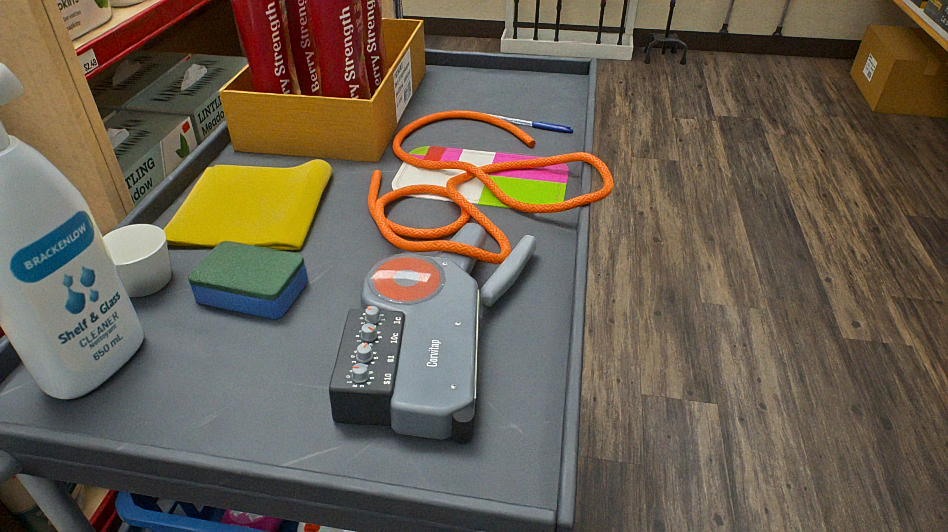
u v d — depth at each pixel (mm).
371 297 579
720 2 3292
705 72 3228
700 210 2281
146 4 883
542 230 726
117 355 555
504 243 690
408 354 527
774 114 2862
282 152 860
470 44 3544
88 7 786
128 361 575
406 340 540
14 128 718
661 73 3221
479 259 640
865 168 2498
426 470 488
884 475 1456
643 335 1803
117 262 655
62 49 668
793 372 1695
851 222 2219
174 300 638
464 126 923
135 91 1085
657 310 1882
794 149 2617
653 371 1700
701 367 1710
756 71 3234
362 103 796
